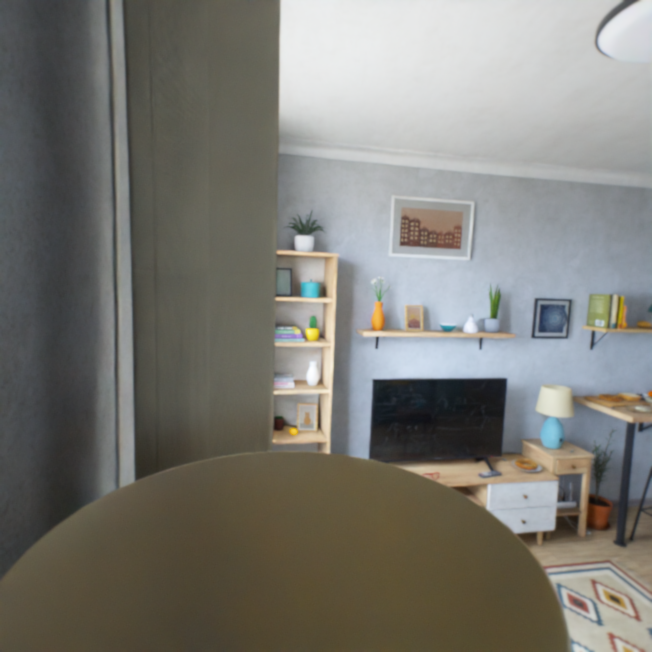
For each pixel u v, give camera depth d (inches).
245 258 20.09
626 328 130.06
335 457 16.41
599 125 93.33
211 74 18.64
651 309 123.44
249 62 19.18
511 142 105.45
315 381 111.03
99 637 13.98
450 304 124.37
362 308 119.02
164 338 17.71
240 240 19.90
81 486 22.55
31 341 16.68
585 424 138.39
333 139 107.65
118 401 29.30
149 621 15.62
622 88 76.32
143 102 16.95
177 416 17.99
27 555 10.22
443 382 116.57
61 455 19.82
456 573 14.55
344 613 18.06
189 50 16.86
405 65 70.21
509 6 55.08
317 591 18.05
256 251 20.25
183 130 17.08
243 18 18.89
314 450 120.06
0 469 14.73
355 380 120.86
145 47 16.78
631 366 139.59
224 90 18.91
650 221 135.13
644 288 137.38
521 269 127.85
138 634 15.37
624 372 139.29
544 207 127.20
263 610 18.14
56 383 19.07
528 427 134.19
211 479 15.75
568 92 78.19
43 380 17.78
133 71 16.88
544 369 133.15
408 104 85.17
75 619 12.85
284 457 16.50
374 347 120.98
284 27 61.13
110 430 27.56
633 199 133.04
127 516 13.74
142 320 17.70
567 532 127.60
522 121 92.08
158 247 17.40
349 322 118.68
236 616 17.84
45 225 17.76
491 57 67.06
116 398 28.79
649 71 70.43
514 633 12.44
